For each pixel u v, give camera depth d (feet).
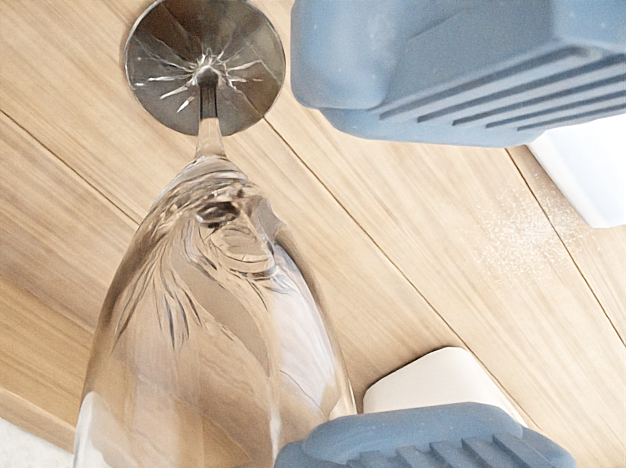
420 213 1.189
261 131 1.036
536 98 0.202
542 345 1.478
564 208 1.239
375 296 1.300
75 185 1.040
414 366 1.410
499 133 0.257
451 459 0.250
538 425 1.674
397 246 1.228
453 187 1.165
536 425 1.682
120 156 1.023
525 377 1.540
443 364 1.368
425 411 0.277
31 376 1.038
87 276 1.153
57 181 1.031
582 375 1.573
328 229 1.178
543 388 1.579
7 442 1.009
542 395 1.596
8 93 0.934
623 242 1.321
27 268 1.122
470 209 1.202
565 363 1.533
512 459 0.258
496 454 0.256
